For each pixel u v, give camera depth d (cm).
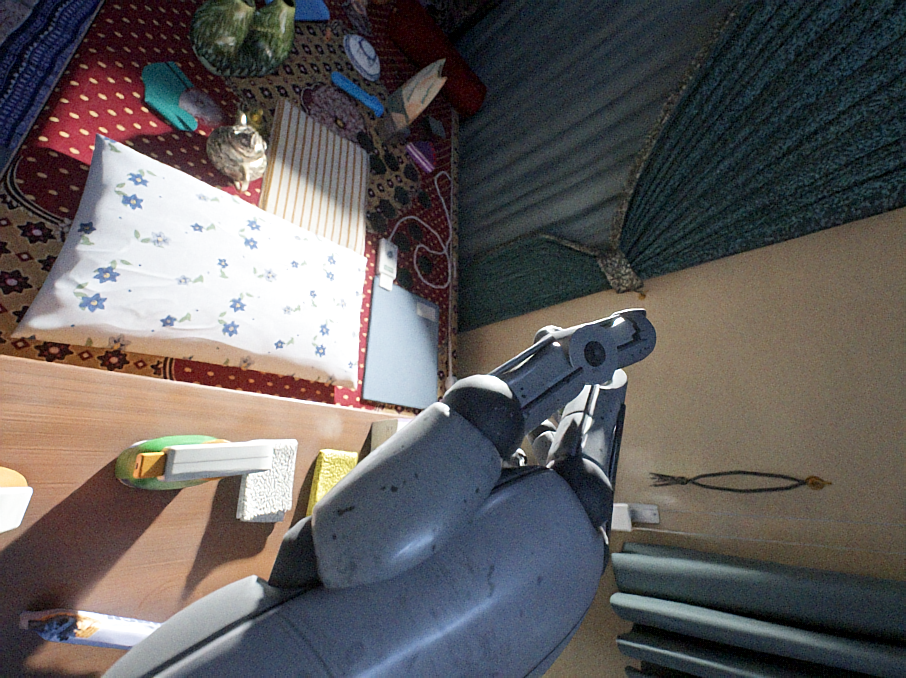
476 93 177.0
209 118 88.6
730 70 102.0
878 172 75.2
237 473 28.3
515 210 154.8
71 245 58.7
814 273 91.6
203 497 44.1
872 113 79.1
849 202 78.7
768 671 64.6
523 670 7.1
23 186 61.9
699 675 71.3
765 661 70.9
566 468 8.6
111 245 60.9
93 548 36.4
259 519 47.2
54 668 32.9
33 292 59.8
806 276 92.5
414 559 6.4
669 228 104.8
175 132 82.1
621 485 106.8
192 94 86.9
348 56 132.8
